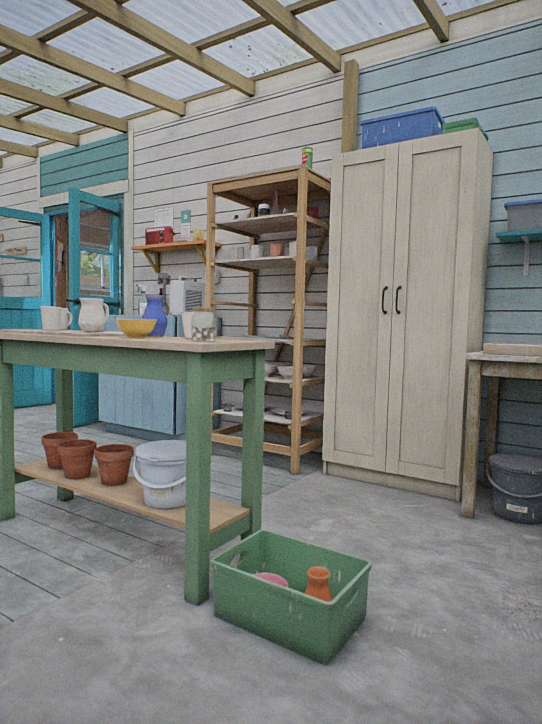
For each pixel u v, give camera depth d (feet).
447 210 7.866
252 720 3.513
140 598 5.024
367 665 4.110
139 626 4.563
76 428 12.797
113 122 13.285
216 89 11.908
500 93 8.530
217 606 4.706
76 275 12.634
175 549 6.124
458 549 6.308
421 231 8.107
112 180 14.089
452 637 4.509
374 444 8.723
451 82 8.958
